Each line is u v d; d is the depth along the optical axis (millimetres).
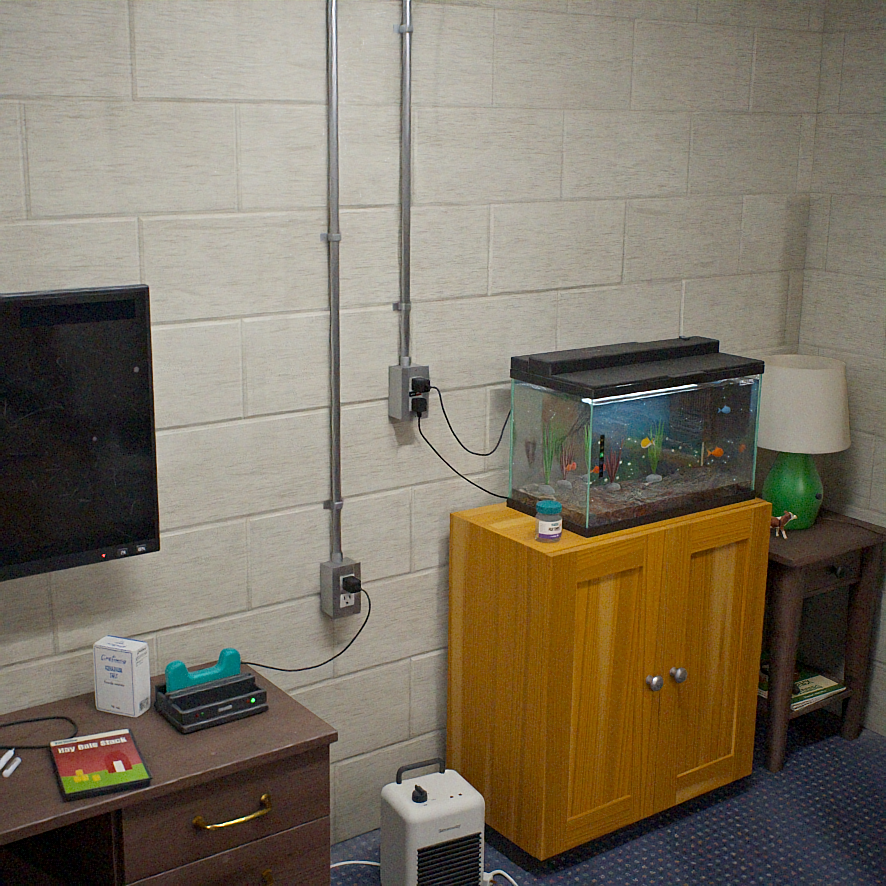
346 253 2589
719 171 3163
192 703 2327
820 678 3387
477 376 2849
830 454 3442
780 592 3115
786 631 3118
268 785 2248
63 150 2217
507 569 2683
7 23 2122
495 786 2822
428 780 2672
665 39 2972
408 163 2604
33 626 2361
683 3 2983
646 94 2973
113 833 2110
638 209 3032
